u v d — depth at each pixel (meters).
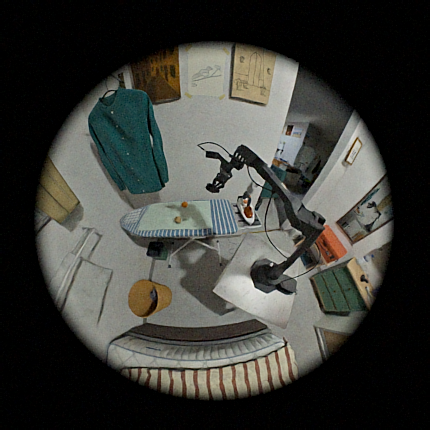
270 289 0.387
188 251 1.343
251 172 0.694
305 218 0.180
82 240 0.292
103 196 0.459
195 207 0.705
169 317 0.729
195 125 0.411
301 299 0.798
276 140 0.477
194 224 0.592
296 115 1.523
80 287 0.190
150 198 0.793
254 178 0.739
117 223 0.612
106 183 0.472
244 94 0.265
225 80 0.215
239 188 0.816
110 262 0.485
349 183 0.549
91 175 0.333
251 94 0.261
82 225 0.298
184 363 0.218
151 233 0.531
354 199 0.519
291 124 2.264
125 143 0.316
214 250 1.373
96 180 0.380
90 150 0.276
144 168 0.450
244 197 0.695
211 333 0.549
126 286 0.581
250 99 0.284
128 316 0.465
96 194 0.396
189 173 0.667
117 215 0.614
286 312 0.297
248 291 0.397
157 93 0.222
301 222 0.180
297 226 0.191
